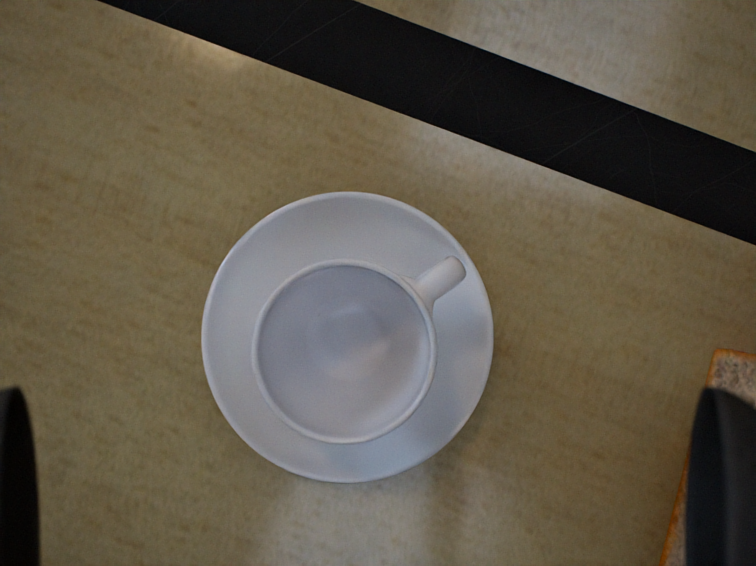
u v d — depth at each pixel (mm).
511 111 254
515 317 255
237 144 250
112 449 250
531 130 254
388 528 255
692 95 257
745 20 257
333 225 239
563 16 254
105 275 249
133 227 249
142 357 250
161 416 251
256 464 252
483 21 253
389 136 253
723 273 258
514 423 256
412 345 214
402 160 253
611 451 257
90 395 250
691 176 257
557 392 256
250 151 251
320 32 251
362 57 252
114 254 249
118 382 250
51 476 250
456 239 254
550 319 256
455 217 254
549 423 256
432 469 255
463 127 253
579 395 257
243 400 237
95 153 248
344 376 236
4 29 247
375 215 238
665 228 257
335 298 234
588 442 257
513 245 255
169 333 250
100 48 248
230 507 252
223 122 250
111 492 250
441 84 253
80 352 249
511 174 255
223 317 236
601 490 258
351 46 251
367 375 235
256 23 250
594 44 255
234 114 250
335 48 251
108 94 248
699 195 257
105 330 250
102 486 250
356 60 251
